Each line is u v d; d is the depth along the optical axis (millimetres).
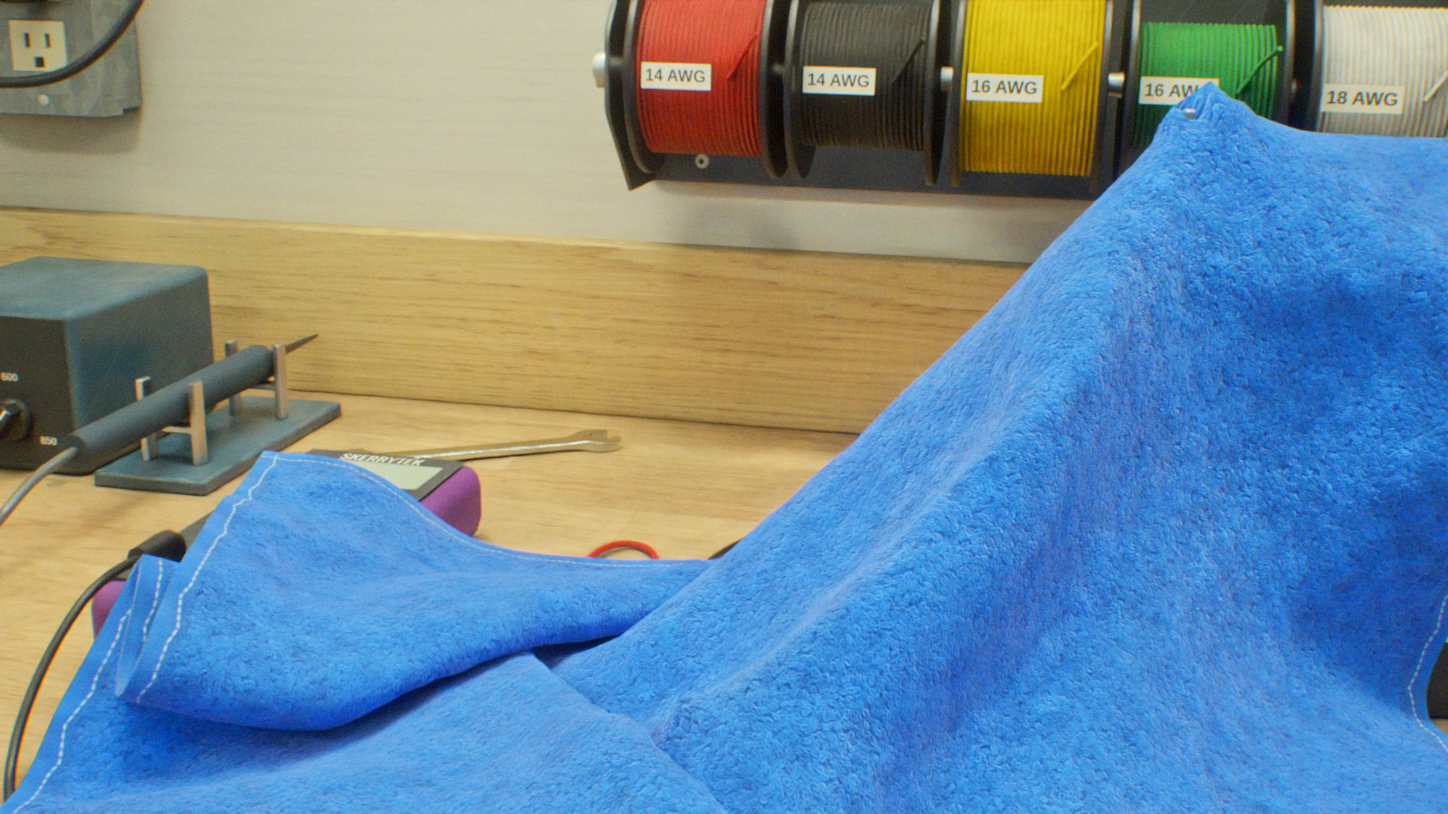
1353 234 502
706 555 679
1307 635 522
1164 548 500
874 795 423
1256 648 512
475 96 878
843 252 855
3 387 759
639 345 875
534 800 414
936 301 833
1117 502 494
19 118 942
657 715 491
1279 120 679
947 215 840
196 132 920
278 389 836
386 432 849
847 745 422
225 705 467
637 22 738
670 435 855
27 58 877
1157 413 502
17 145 947
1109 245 496
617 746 417
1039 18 707
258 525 540
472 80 876
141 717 480
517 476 780
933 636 438
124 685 462
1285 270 503
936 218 842
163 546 540
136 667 458
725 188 862
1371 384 506
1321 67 671
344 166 906
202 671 465
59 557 661
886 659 432
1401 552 512
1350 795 479
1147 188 508
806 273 844
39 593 623
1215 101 516
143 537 686
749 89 734
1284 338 508
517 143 880
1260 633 515
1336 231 503
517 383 897
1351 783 485
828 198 851
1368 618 524
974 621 447
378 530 589
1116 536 494
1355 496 510
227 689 466
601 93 862
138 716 480
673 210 871
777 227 861
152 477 744
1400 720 523
